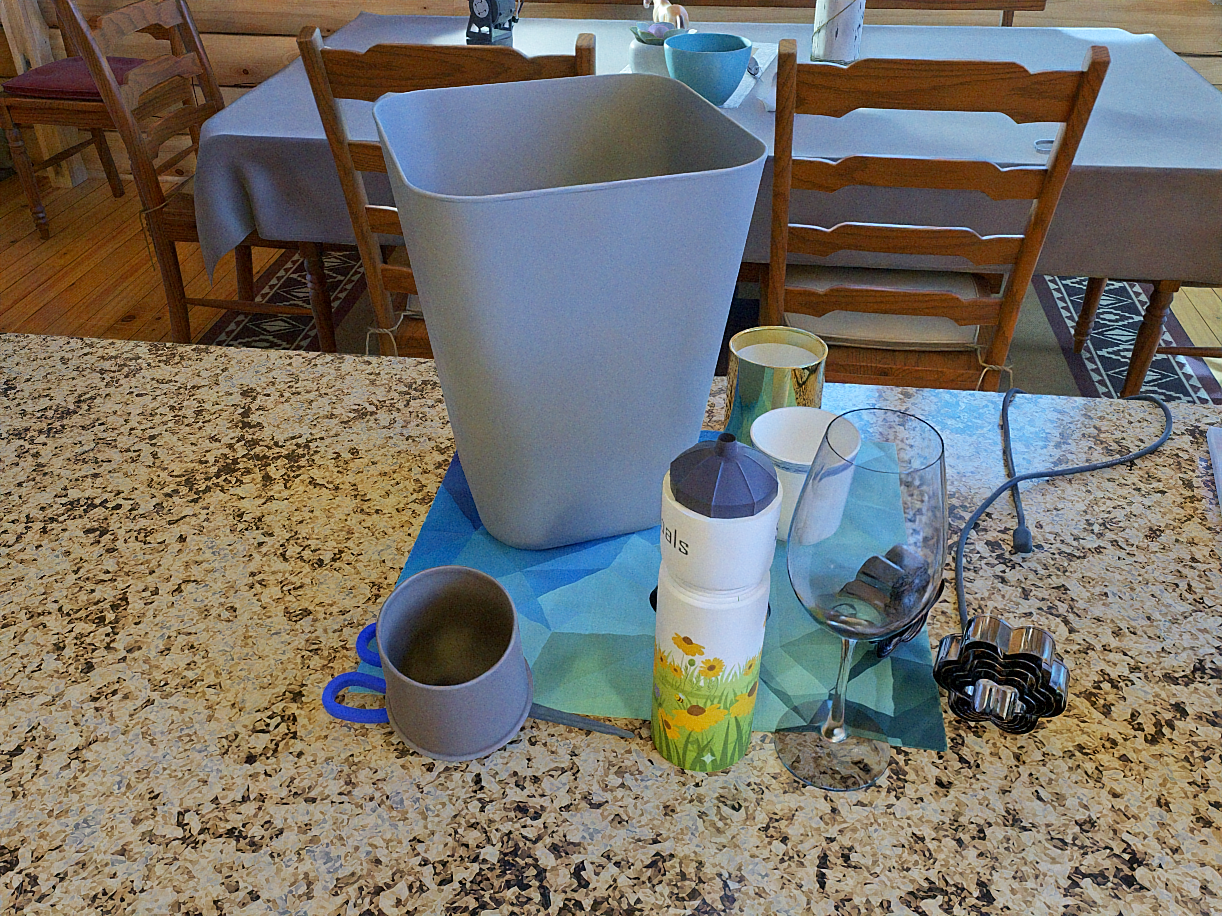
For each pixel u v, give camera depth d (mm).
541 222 636
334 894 590
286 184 2215
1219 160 2009
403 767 661
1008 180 1691
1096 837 617
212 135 2180
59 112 3443
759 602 588
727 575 563
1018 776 653
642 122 843
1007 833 619
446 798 642
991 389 1950
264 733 684
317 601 787
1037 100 1585
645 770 657
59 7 2388
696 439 802
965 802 637
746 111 2302
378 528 858
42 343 1121
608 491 791
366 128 2222
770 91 2283
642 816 630
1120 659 733
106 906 586
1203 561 818
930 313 1877
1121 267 2072
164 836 622
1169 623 762
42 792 649
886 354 1997
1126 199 2002
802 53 2698
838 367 1980
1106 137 2130
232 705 704
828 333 2012
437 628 678
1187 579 801
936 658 681
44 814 636
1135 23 3438
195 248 3655
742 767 659
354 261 3542
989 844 613
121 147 4130
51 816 635
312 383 1050
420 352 2094
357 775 656
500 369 696
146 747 676
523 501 775
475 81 1681
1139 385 2565
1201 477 908
